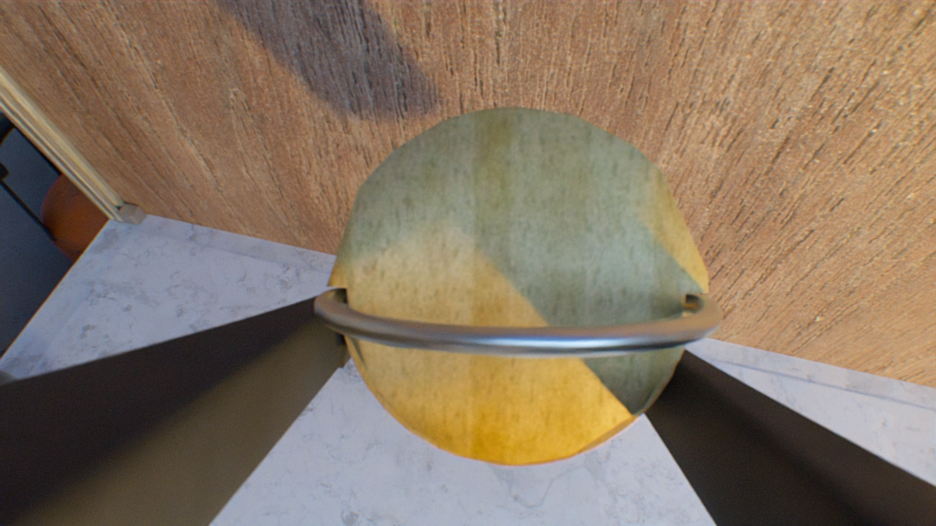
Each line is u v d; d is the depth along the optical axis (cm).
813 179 33.9
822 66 27.3
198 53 36.8
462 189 8.7
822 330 49.0
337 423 48.7
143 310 54.0
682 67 29.2
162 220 60.4
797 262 41.4
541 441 9.0
